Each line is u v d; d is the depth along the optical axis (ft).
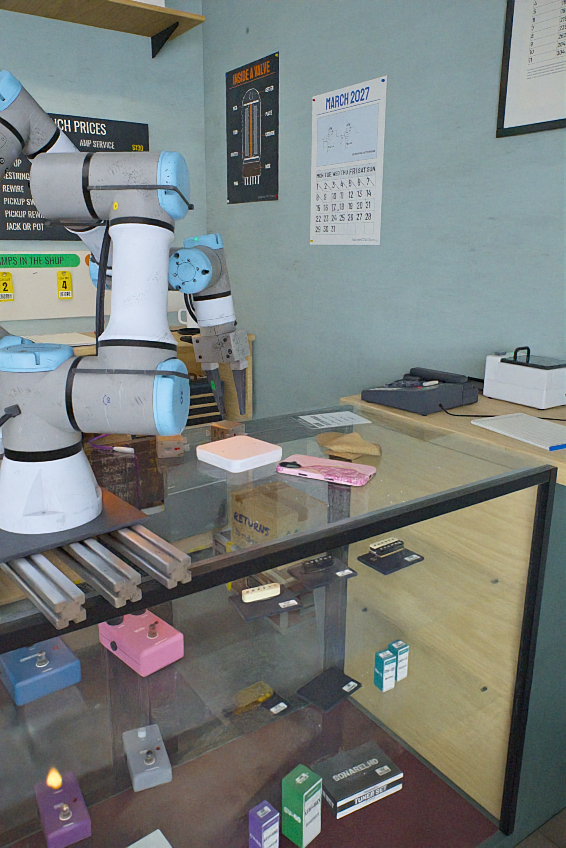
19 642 2.154
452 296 6.107
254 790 4.726
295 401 8.442
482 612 4.384
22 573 2.275
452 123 5.831
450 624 4.644
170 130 9.061
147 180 2.399
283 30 7.577
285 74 7.662
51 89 8.114
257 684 4.180
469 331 6.004
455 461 4.390
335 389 7.732
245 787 4.752
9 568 2.404
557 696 4.410
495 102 5.448
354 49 6.690
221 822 4.464
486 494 3.416
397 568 4.204
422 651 4.924
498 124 5.395
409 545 4.875
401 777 4.718
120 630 3.292
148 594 2.392
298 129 7.609
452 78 5.763
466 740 4.677
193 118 9.207
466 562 4.437
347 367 7.495
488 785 4.564
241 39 8.284
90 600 2.319
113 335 2.396
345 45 6.788
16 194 8.105
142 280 2.428
